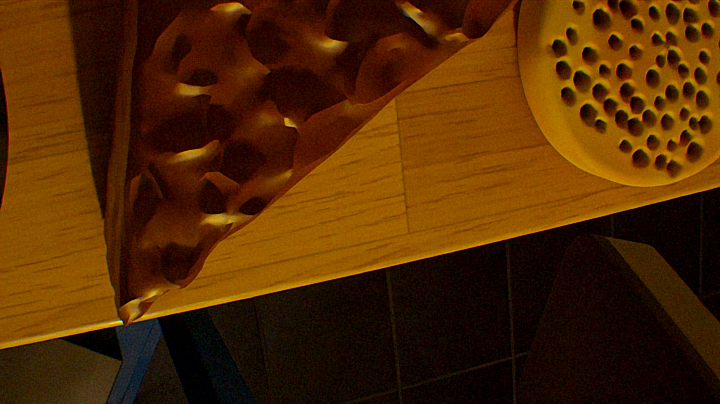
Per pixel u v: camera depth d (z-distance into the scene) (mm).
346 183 247
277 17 164
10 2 205
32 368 777
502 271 1312
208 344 720
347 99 172
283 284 247
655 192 286
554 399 81
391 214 254
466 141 257
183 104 161
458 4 175
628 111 254
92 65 216
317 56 169
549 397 82
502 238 269
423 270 1265
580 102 248
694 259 1447
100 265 227
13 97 210
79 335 812
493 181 263
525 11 247
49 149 216
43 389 785
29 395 781
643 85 253
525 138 264
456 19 174
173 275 165
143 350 930
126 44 188
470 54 252
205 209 166
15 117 212
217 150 163
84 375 797
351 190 248
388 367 1279
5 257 218
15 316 222
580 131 250
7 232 217
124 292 166
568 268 84
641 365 66
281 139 169
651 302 68
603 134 253
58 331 227
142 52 158
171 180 163
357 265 253
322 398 1253
